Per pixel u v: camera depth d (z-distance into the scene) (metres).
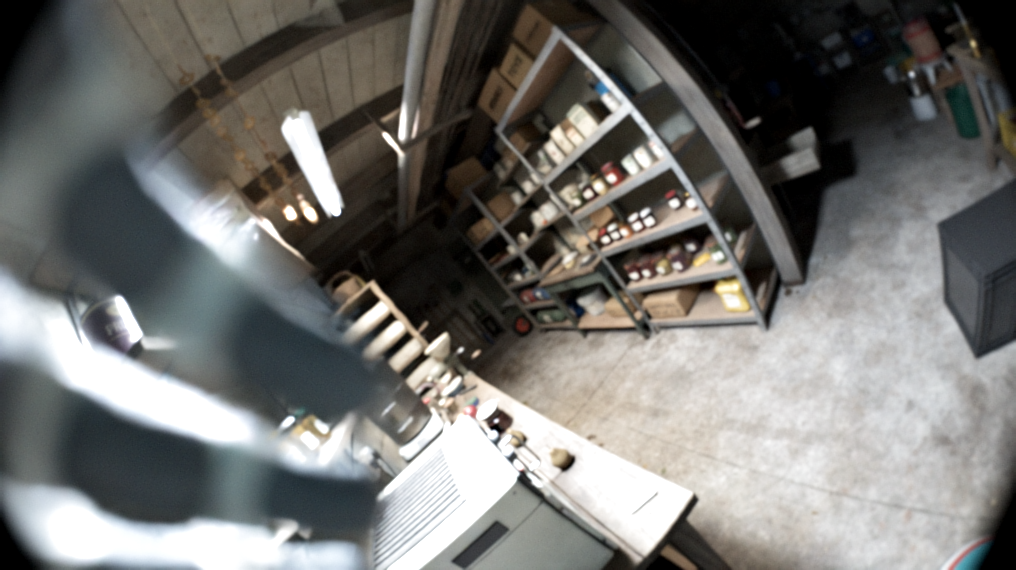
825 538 0.469
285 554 0.248
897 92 1.199
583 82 1.798
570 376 2.856
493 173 3.229
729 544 0.748
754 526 0.730
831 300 1.144
